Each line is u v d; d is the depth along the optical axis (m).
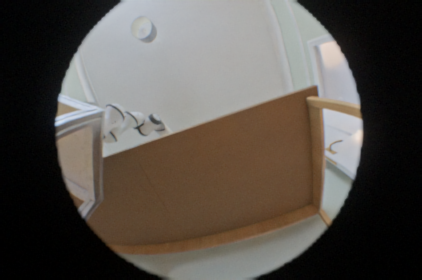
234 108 2.739
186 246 0.746
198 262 0.709
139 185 0.662
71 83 2.143
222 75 2.552
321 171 0.574
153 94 2.641
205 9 2.202
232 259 0.673
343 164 0.766
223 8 2.198
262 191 0.679
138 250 0.781
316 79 1.796
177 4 2.165
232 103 2.709
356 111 0.307
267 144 0.601
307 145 0.606
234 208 0.711
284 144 0.602
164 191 0.673
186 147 0.602
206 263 0.691
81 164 0.453
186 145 0.599
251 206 0.709
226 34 2.337
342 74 2.513
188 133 0.583
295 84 2.384
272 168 0.639
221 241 0.716
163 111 2.743
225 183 0.660
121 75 2.518
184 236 0.782
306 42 1.718
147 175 0.644
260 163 0.629
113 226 0.768
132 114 0.882
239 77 2.565
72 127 0.291
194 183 0.659
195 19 2.254
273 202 0.704
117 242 0.829
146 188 0.668
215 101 2.694
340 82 2.569
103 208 0.719
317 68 1.711
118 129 0.767
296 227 0.709
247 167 0.635
